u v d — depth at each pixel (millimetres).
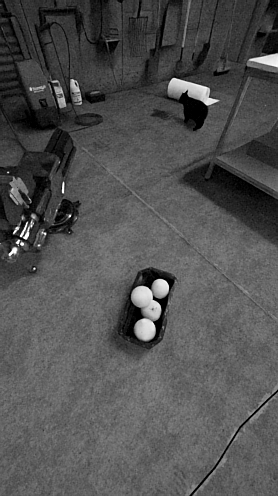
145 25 2668
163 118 2493
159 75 3293
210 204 1528
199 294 1084
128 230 1358
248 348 925
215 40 3455
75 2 2131
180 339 945
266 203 1543
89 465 696
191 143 2110
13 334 950
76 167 1812
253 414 785
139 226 1382
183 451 719
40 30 1724
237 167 1430
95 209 1480
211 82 3433
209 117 2528
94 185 1655
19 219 900
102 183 1674
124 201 1541
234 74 3758
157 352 911
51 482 671
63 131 1357
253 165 1448
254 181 1359
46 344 926
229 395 819
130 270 1169
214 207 1508
